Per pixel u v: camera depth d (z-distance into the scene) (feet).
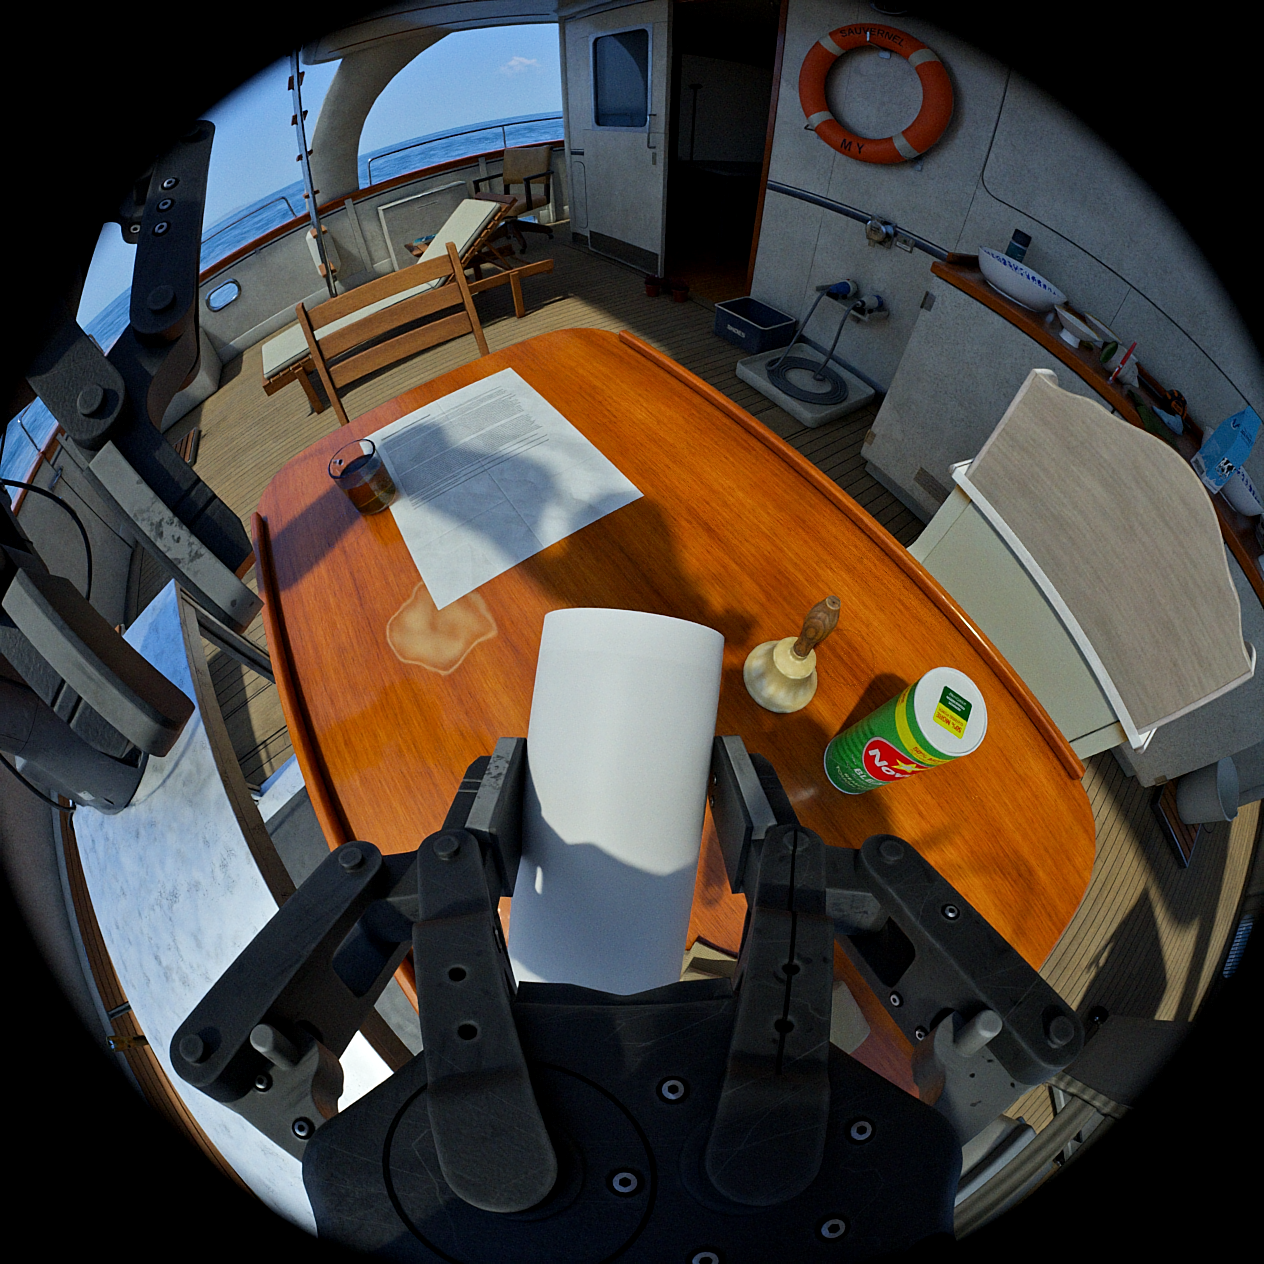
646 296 7.664
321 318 2.708
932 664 1.600
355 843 0.242
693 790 0.347
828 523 1.894
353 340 2.956
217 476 5.681
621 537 1.838
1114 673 1.431
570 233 10.030
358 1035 0.918
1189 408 2.104
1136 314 2.114
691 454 2.064
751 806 0.301
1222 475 1.519
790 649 1.398
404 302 2.987
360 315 5.590
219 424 6.477
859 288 5.068
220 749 1.377
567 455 2.054
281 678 1.472
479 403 2.265
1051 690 1.859
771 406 5.981
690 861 0.345
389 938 0.233
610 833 0.314
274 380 5.212
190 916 0.995
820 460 5.492
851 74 2.433
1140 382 2.362
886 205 3.782
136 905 0.949
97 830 1.049
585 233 8.972
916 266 4.130
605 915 0.303
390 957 0.226
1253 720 1.619
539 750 0.349
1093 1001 2.380
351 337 2.933
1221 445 1.415
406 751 1.443
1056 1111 1.762
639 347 2.435
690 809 0.344
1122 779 3.530
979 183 2.605
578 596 1.715
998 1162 1.141
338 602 1.704
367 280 9.105
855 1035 0.907
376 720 1.487
